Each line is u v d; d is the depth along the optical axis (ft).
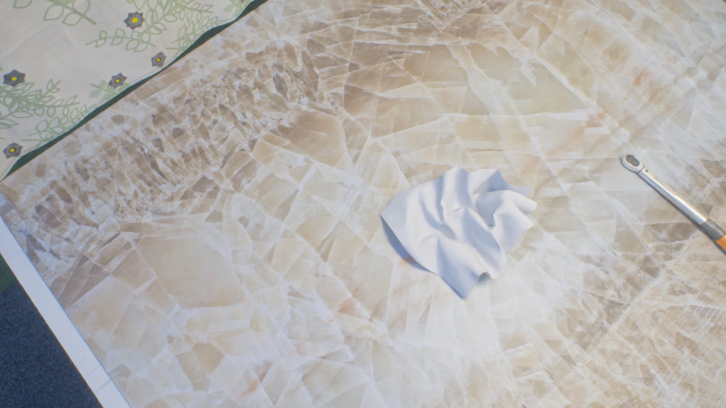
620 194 2.822
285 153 2.881
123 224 2.711
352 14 3.253
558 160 2.893
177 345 2.487
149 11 2.725
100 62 2.759
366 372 2.456
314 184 2.814
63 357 5.020
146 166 2.838
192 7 2.967
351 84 3.057
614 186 2.839
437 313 2.566
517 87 3.070
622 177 2.861
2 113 2.553
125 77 2.958
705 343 2.529
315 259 2.659
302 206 2.766
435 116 2.985
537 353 2.500
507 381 2.450
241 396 2.406
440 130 2.952
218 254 2.660
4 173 2.791
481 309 2.576
